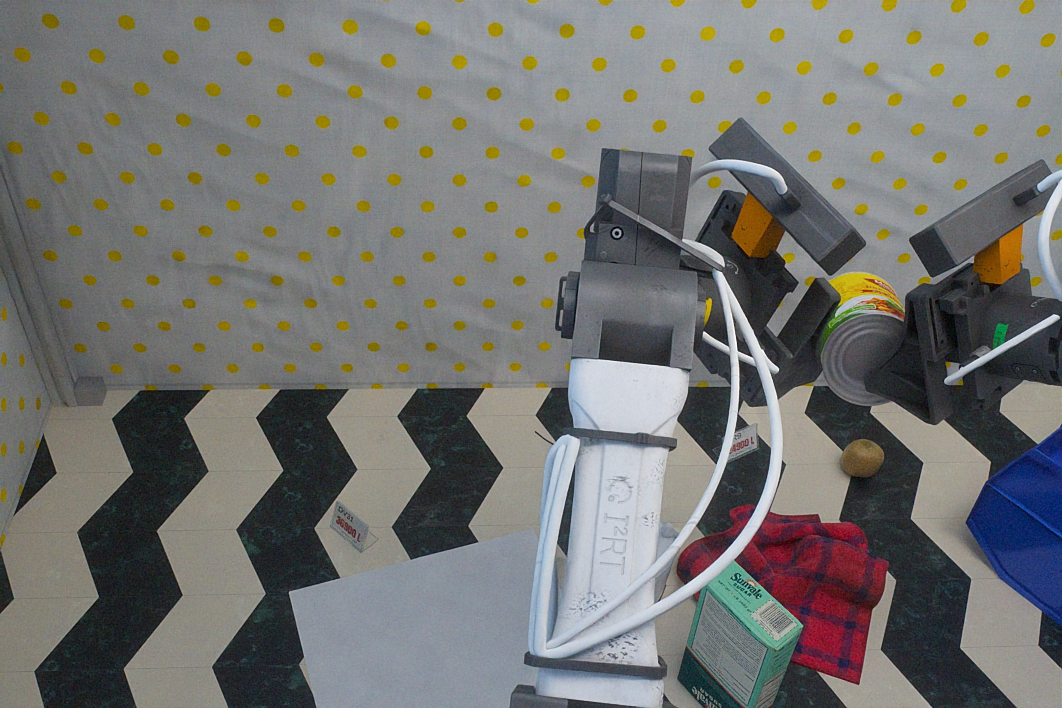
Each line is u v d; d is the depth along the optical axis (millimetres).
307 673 1107
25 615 1139
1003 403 1443
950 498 1319
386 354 1364
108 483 1271
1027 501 1164
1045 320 691
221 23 1054
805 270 1311
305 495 1273
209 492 1269
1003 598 1217
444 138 1156
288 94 1110
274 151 1155
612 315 604
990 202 714
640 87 1128
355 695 1092
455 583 1194
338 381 1392
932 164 1216
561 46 1092
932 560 1250
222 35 1062
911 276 1328
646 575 565
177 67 1083
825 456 1359
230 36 1063
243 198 1193
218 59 1079
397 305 1311
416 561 1212
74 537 1214
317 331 1332
